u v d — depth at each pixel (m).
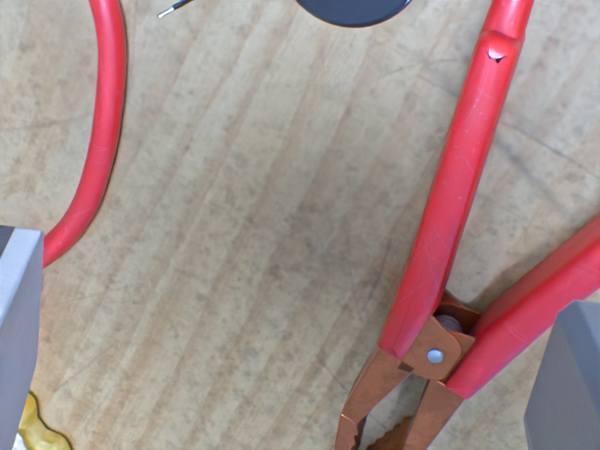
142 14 0.307
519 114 0.291
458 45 0.288
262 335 0.338
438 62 0.291
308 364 0.338
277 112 0.308
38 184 0.337
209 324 0.341
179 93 0.313
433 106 0.296
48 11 0.313
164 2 0.304
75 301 0.350
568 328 0.142
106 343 0.354
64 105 0.324
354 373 0.335
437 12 0.286
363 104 0.301
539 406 0.148
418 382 0.330
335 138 0.307
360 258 0.319
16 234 0.139
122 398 0.361
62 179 0.334
